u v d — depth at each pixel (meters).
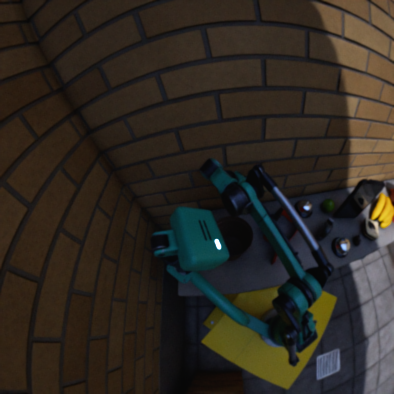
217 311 0.866
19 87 0.123
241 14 0.132
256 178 0.232
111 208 0.429
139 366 0.312
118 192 0.477
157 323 0.531
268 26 0.141
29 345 0.088
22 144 0.160
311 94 0.237
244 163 0.439
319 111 0.265
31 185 0.184
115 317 0.321
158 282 0.645
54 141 0.235
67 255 0.244
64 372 0.110
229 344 0.361
